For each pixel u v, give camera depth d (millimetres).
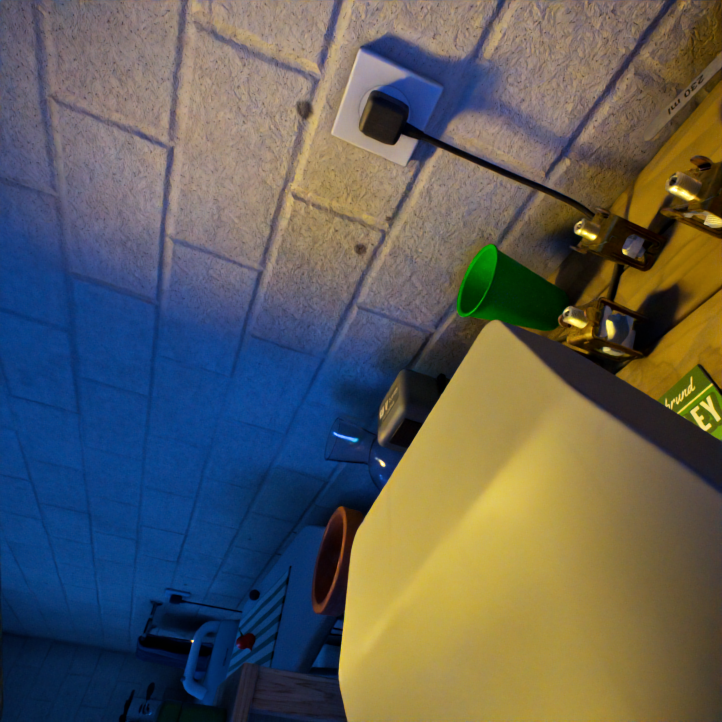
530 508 55
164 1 428
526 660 54
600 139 485
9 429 999
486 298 509
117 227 609
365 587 89
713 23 408
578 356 70
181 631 2221
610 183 517
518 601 55
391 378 784
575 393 51
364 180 537
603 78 445
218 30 441
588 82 448
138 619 2117
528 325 548
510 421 60
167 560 1519
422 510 77
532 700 53
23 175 565
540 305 527
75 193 577
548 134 485
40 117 513
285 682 600
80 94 492
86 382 857
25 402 919
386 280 637
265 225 590
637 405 55
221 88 477
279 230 593
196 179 552
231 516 1233
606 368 453
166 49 456
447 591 65
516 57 438
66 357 809
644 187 485
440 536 68
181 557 1488
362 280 640
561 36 424
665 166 465
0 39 460
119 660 2669
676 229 425
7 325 761
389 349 734
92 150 536
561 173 514
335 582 513
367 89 457
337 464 999
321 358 761
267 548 1377
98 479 1137
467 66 447
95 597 1906
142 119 506
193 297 687
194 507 1211
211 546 1400
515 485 57
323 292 661
